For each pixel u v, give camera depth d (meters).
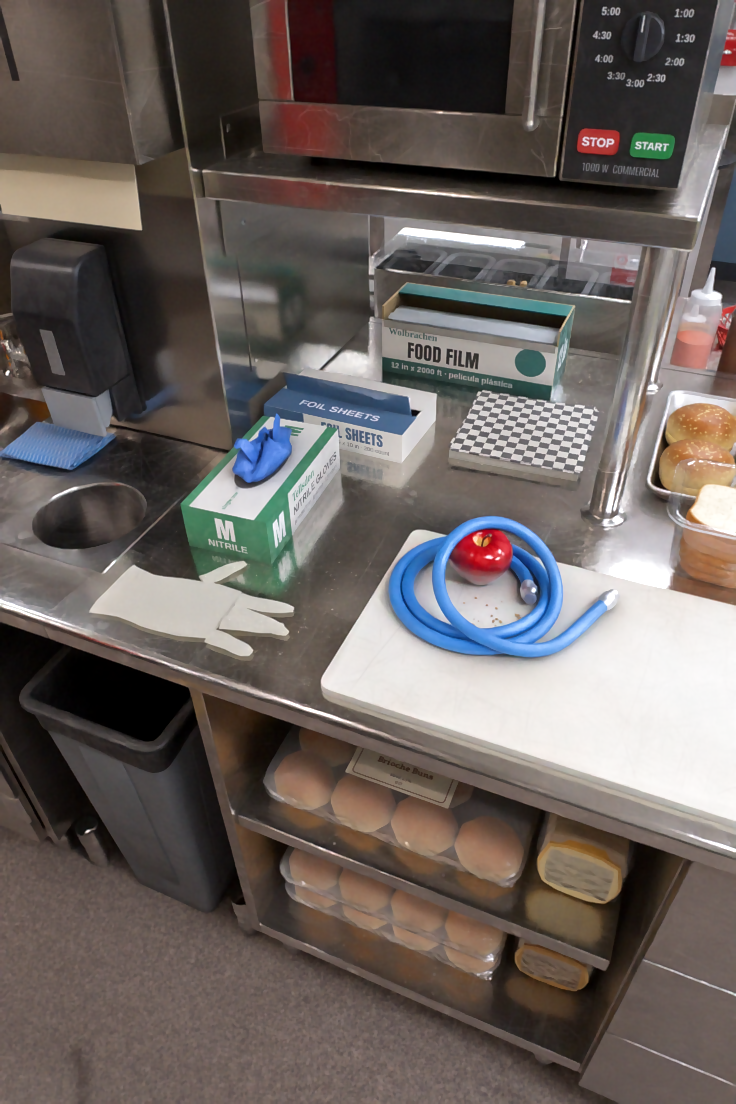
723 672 0.840
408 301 1.468
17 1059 1.371
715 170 0.937
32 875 1.642
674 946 0.844
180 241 1.024
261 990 1.457
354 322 1.540
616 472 1.015
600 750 0.764
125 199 0.938
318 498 1.127
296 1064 1.360
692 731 0.780
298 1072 1.351
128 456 1.225
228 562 1.018
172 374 1.174
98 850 1.596
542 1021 1.241
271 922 1.374
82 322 1.066
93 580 0.995
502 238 4.841
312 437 1.125
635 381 0.930
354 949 1.335
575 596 0.938
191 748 1.251
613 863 0.968
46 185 0.972
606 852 0.974
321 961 1.497
